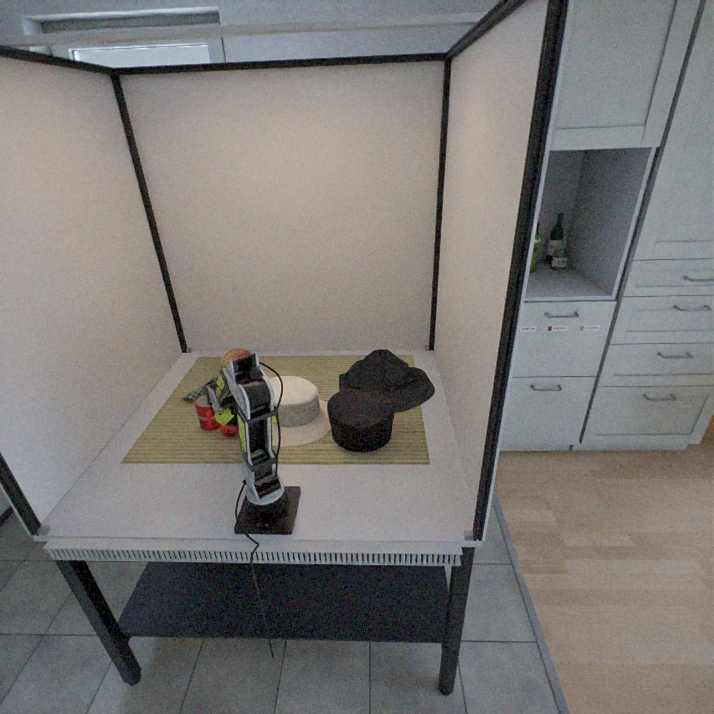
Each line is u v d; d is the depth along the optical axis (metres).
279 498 1.041
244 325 1.827
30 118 1.068
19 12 1.905
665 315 1.886
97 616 1.234
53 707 1.380
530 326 1.923
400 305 1.754
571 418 2.157
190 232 1.645
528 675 1.414
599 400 2.100
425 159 1.490
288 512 1.075
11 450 1.003
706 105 1.505
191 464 1.262
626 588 1.660
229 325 1.830
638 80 1.476
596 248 1.986
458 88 1.230
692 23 1.391
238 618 1.378
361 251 1.654
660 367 2.011
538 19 0.624
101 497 1.160
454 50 1.178
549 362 2.008
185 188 1.568
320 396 1.549
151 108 1.449
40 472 1.089
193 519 1.085
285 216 1.602
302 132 1.465
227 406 1.077
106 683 1.435
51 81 1.139
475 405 1.054
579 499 2.048
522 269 0.688
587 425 2.175
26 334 1.049
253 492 1.026
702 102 1.501
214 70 1.375
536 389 2.038
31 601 1.694
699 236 1.720
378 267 1.681
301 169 1.521
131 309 1.498
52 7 1.892
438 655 1.475
